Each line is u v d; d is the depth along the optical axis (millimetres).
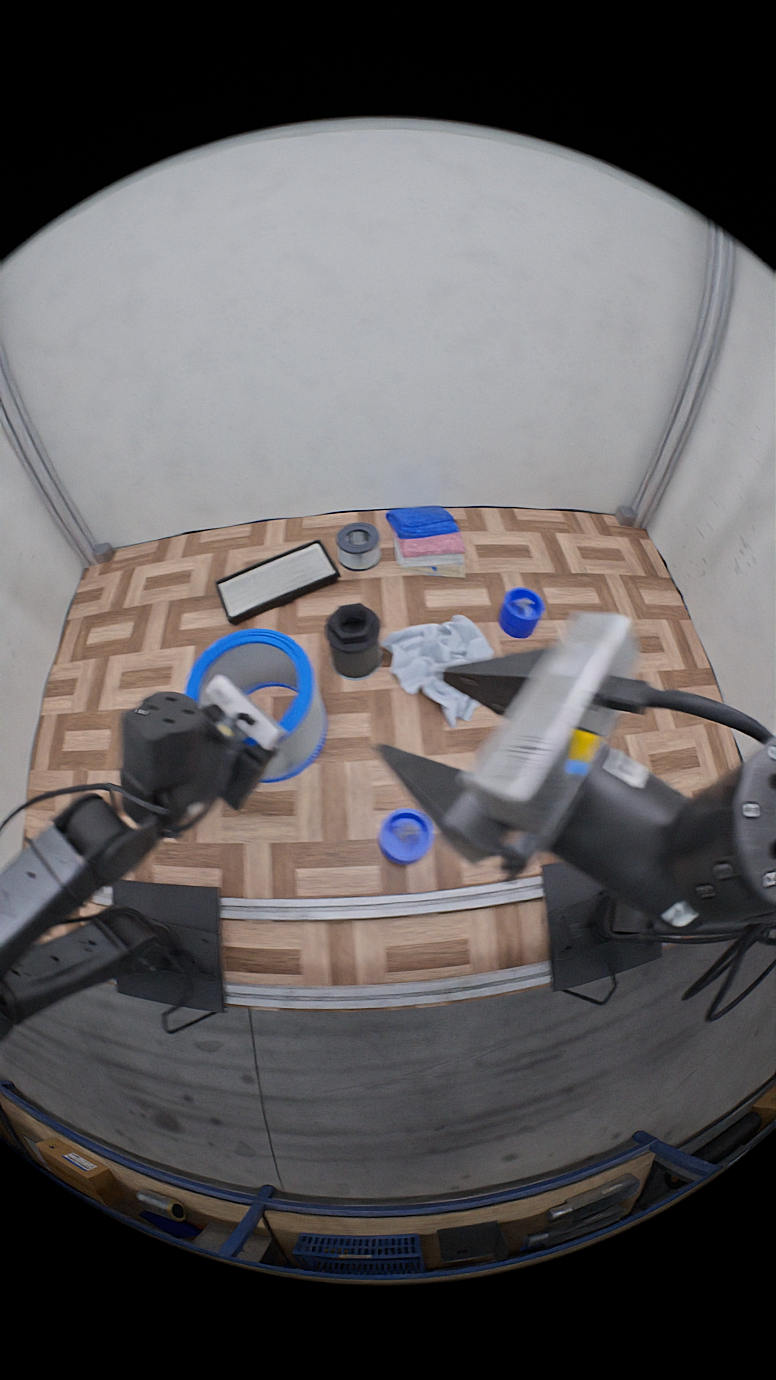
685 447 675
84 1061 919
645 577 847
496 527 902
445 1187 743
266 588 810
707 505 665
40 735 707
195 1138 825
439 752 687
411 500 912
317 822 642
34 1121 529
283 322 516
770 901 84
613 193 175
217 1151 805
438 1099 957
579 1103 889
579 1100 896
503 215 314
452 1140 867
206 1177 713
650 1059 928
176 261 349
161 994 486
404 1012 1108
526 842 175
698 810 132
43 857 264
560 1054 1000
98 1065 924
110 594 855
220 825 640
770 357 293
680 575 817
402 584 832
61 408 539
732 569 630
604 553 874
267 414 684
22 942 215
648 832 165
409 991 506
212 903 554
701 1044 904
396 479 858
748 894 95
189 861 614
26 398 477
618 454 774
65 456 649
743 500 552
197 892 560
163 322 457
